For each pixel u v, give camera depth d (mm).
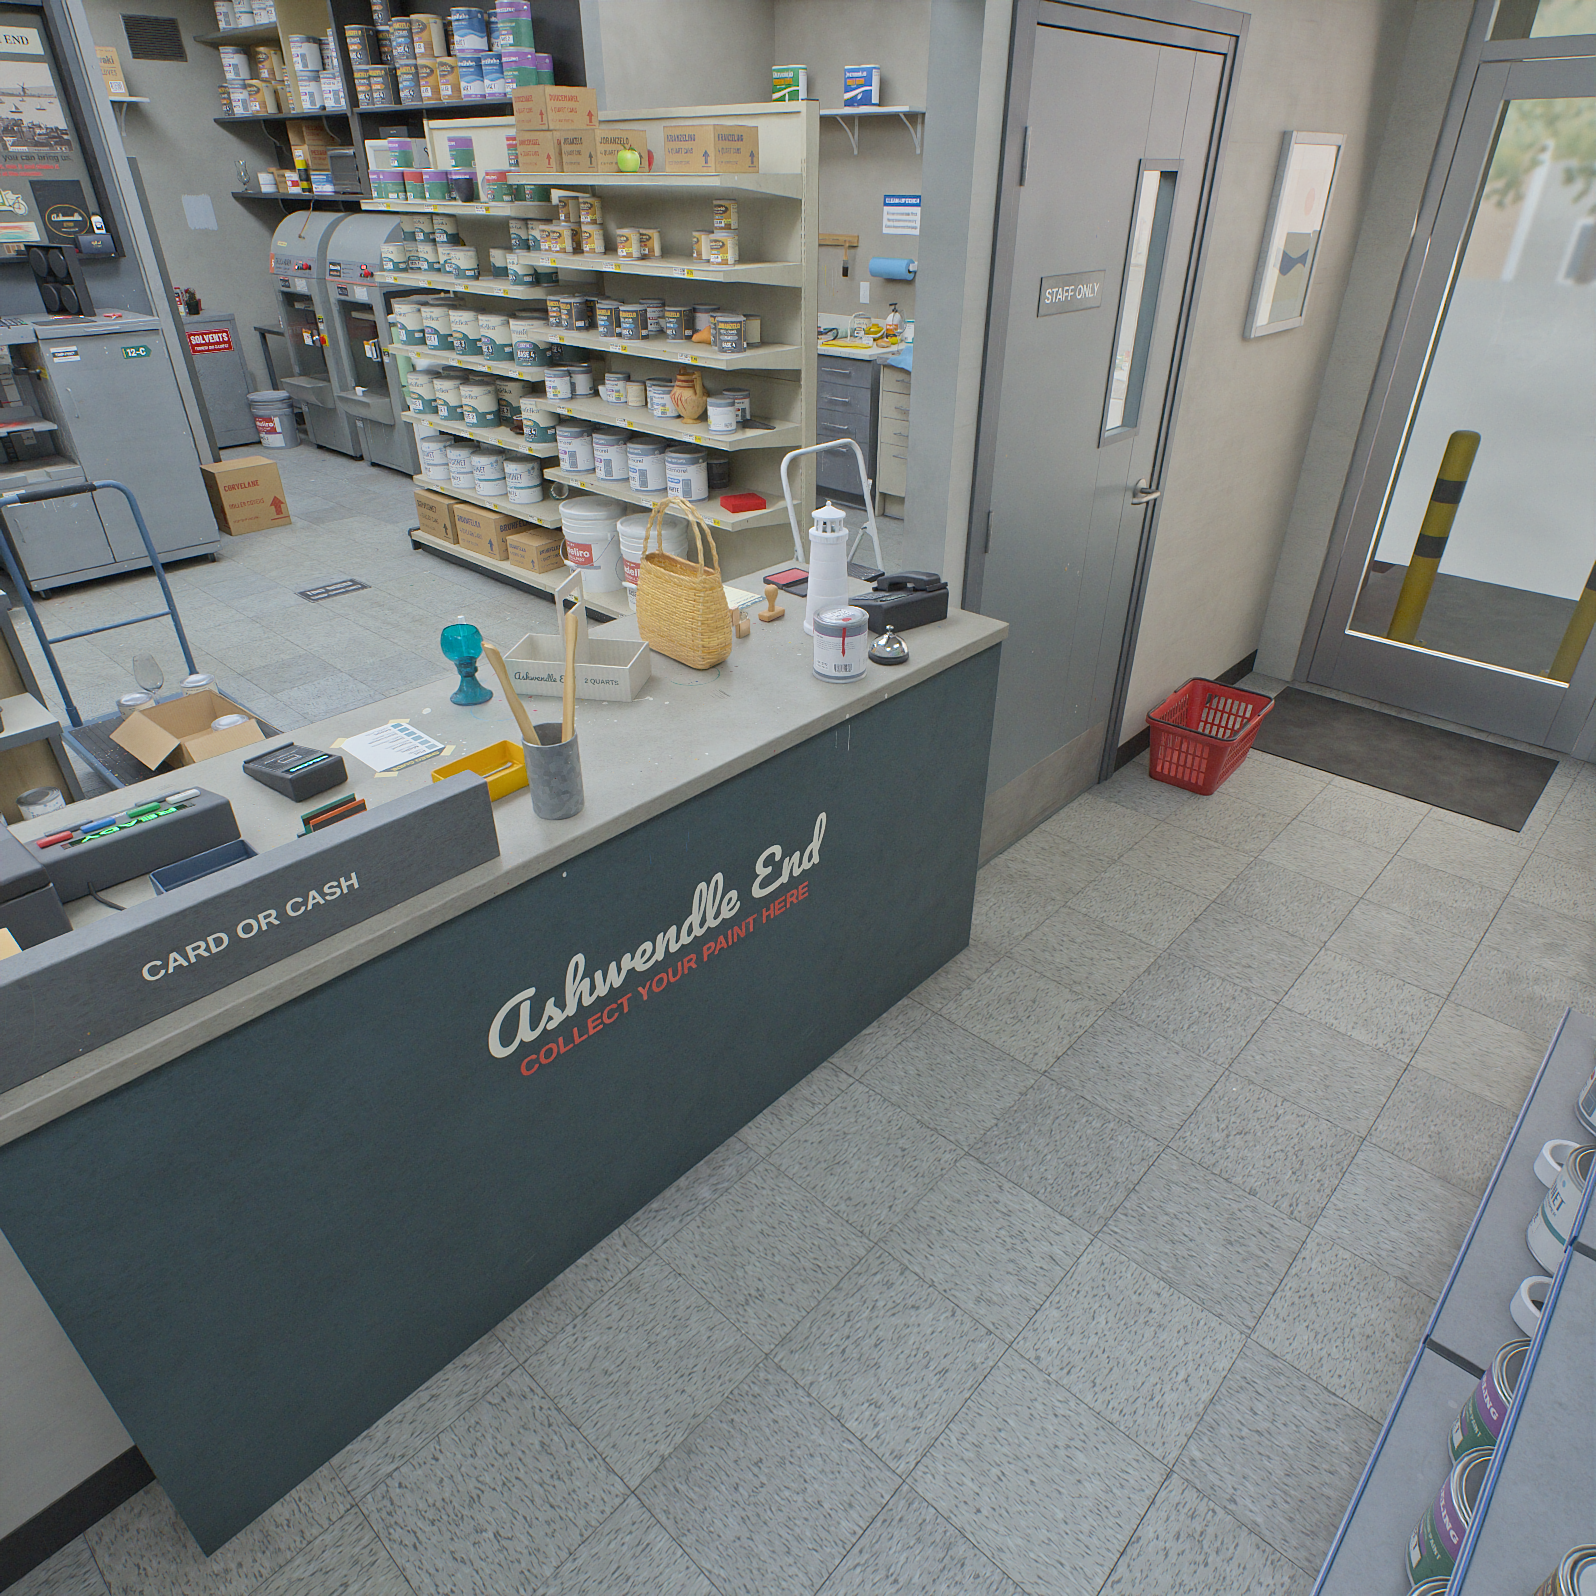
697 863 1833
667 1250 2015
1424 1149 2223
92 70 4988
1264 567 4009
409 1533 1597
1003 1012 2585
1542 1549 1151
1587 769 3635
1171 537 3267
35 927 1300
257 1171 1385
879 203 6123
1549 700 3692
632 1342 1857
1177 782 3518
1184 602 3538
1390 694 4047
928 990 2655
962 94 1940
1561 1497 1196
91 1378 1516
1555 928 2872
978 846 2634
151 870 1488
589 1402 1766
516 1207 1805
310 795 1664
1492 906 2958
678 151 3519
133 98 6829
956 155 1993
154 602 5046
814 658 2059
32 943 1304
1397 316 3556
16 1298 1390
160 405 5105
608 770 1749
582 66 5407
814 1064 2410
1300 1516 1616
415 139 6034
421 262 4965
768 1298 1929
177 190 7413
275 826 1599
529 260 4216
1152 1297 1931
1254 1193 2127
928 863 2469
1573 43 3014
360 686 4222
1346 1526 1474
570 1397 1773
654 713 1933
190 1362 1415
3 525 4872
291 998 1315
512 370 4577
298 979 1312
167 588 3610
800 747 1933
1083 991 2652
